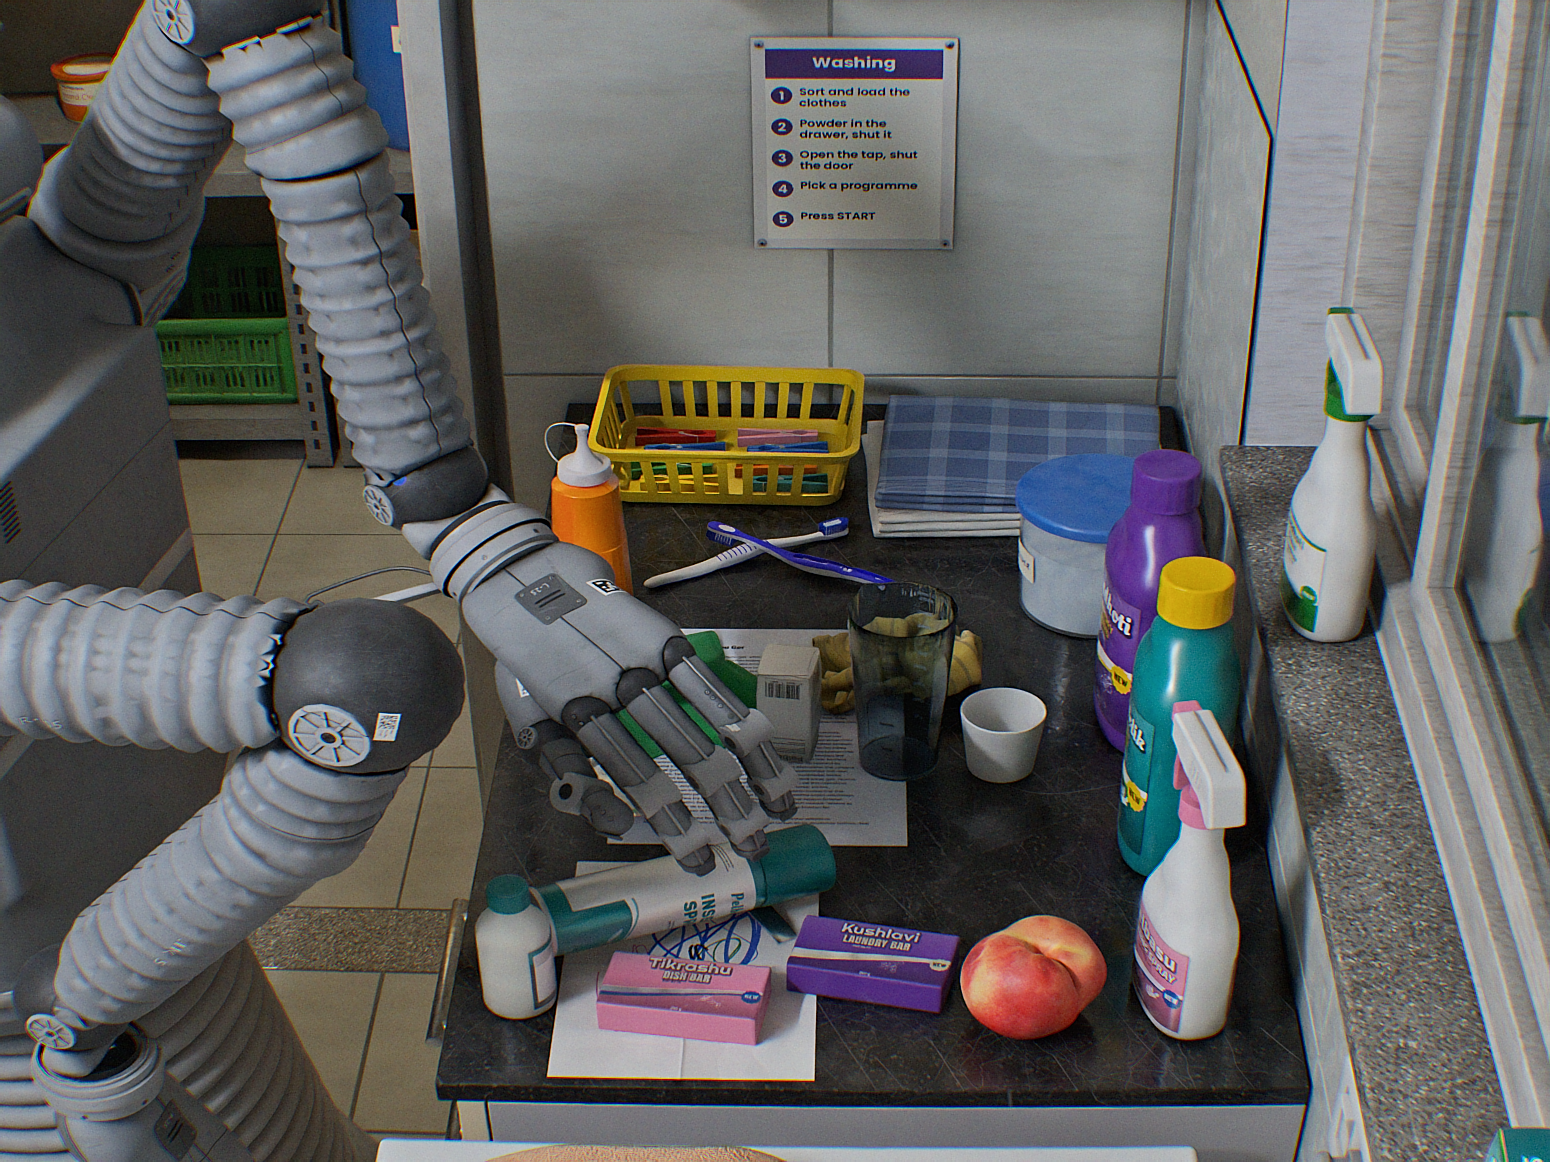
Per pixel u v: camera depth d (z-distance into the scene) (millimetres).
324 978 2969
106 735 1443
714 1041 1701
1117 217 2327
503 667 1726
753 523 2268
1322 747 1692
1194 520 1875
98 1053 1688
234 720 1406
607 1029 1710
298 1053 2251
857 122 2268
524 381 2455
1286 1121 1674
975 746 1924
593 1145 1593
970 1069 1675
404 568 1797
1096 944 1781
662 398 2395
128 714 1420
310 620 1411
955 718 2015
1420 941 1521
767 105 2260
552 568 1752
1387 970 1499
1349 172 1885
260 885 1504
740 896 1765
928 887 1838
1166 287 2373
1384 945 1519
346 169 1646
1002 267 2363
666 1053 1691
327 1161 2252
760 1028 1708
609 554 2090
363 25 3613
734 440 2388
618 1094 1669
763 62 2234
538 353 2435
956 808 1917
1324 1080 1614
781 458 2240
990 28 2211
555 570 1751
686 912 1752
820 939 1748
